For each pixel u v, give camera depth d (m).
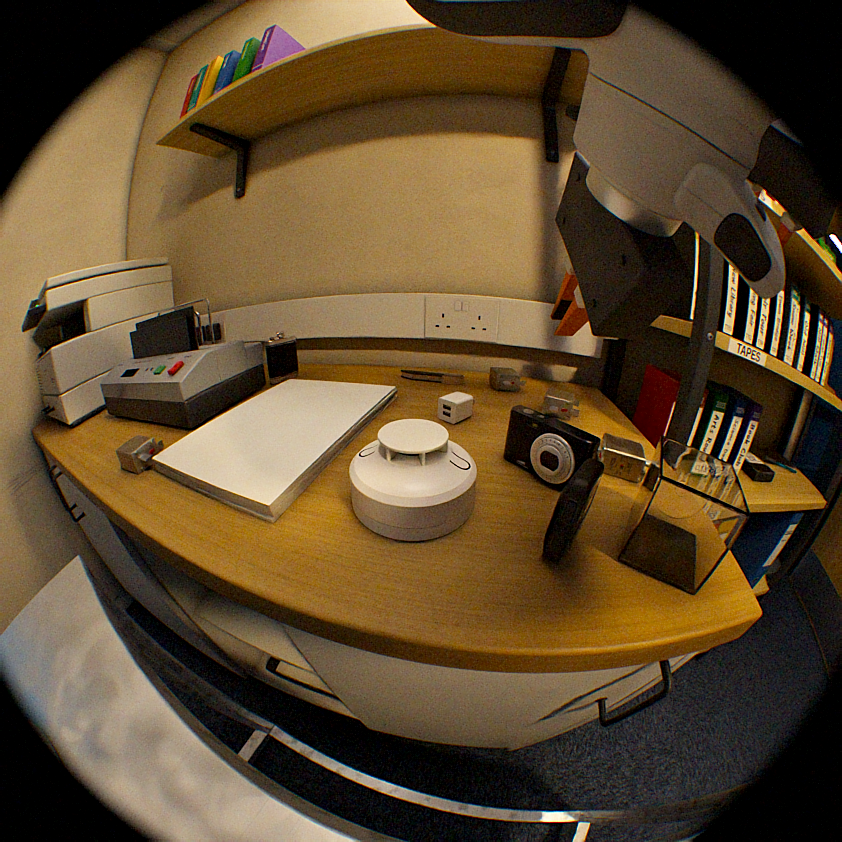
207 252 0.606
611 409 0.454
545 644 0.131
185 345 0.383
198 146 0.355
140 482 0.241
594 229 0.133
